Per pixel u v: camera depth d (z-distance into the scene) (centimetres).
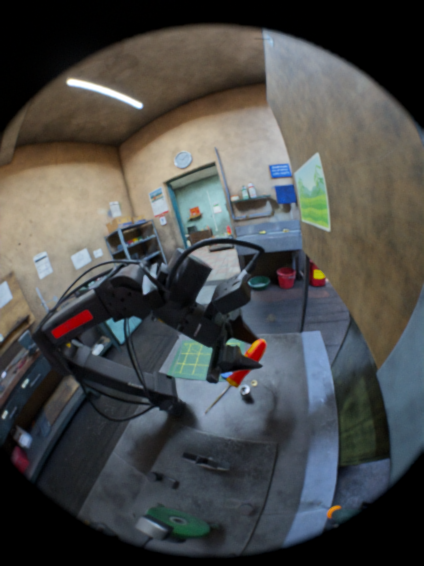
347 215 20.8
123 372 26.5
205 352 53.4
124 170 205.9
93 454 45.8
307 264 67.1
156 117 133.6
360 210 15.7
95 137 110.0
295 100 13.7
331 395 25.4
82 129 72.5
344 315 127.8
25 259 75.0
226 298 17.8
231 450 21.5
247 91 84.4
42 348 14.1
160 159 185.4
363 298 19.5
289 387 33.1
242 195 191.7
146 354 159.8
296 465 13.8
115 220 178.7
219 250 524.4
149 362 147.6
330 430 17.6
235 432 26.3
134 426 29.5
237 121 126.0
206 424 29.7
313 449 15.6
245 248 192.3
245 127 129.7
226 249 513.3
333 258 32.8
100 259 190.8
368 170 9.1
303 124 19.5
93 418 81.1
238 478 14.5
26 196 54.1
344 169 15.2
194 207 605.7
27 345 45.0
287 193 160.8
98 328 180.6
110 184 188.1
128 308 17.7
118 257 225.5
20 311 67.2
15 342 54.2
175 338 176.1
